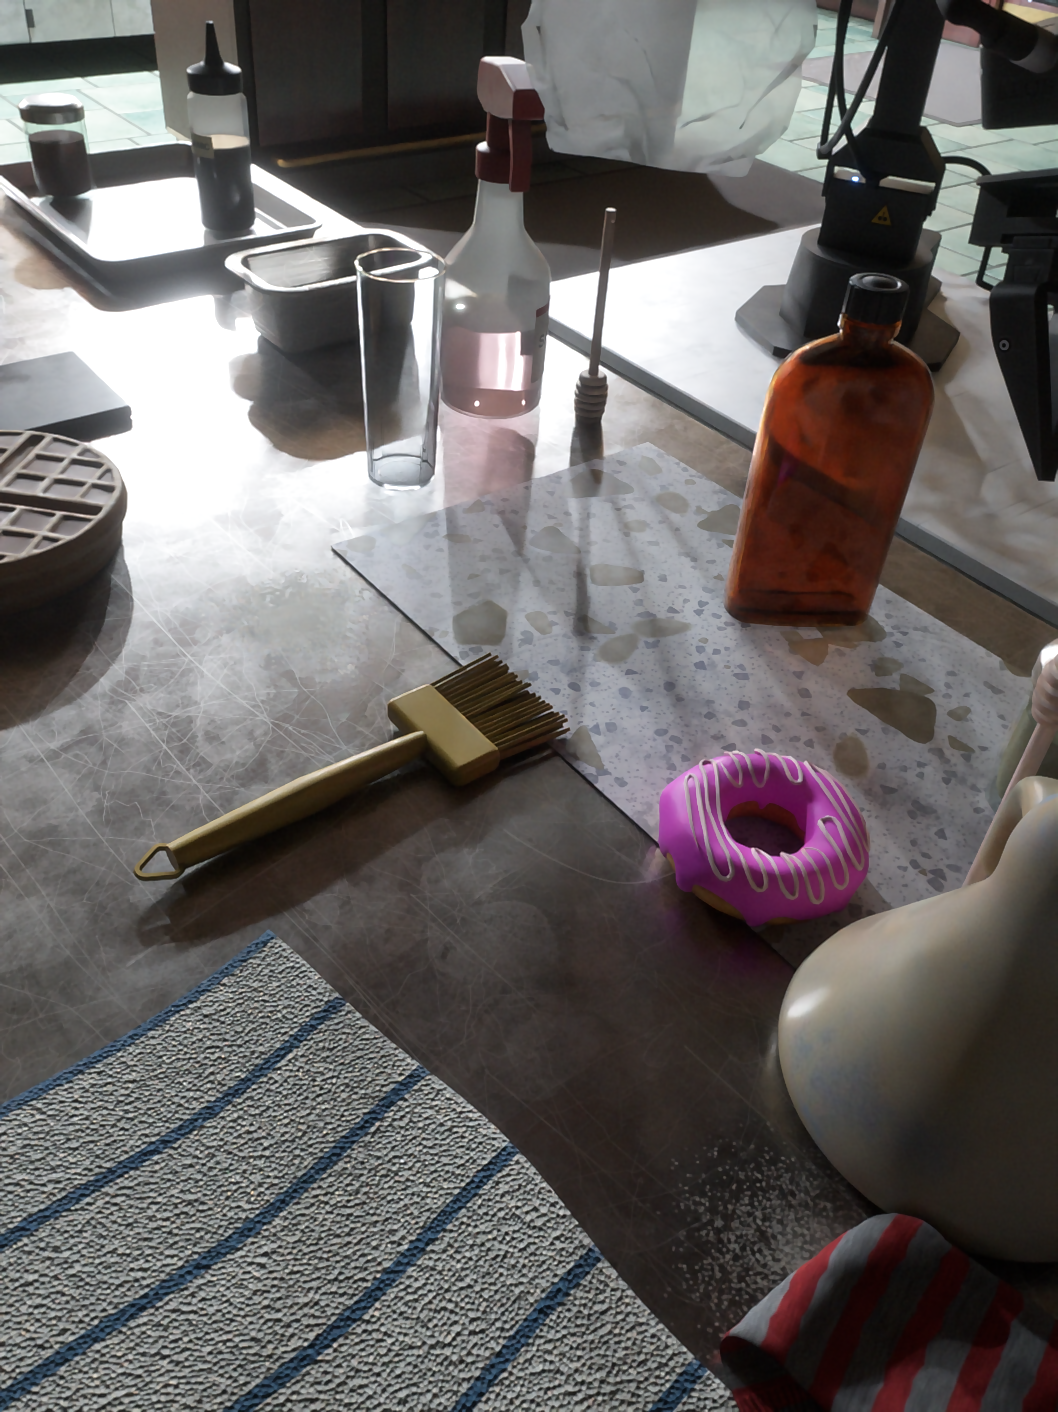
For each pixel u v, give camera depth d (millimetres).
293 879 563
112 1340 401
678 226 4134
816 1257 425
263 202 1272
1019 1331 410
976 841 609
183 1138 459
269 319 997
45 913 539
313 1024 501
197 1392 391
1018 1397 397
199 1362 397
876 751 658
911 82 993
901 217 1069
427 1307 416
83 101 4919
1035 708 490
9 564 683
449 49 4108
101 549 741
